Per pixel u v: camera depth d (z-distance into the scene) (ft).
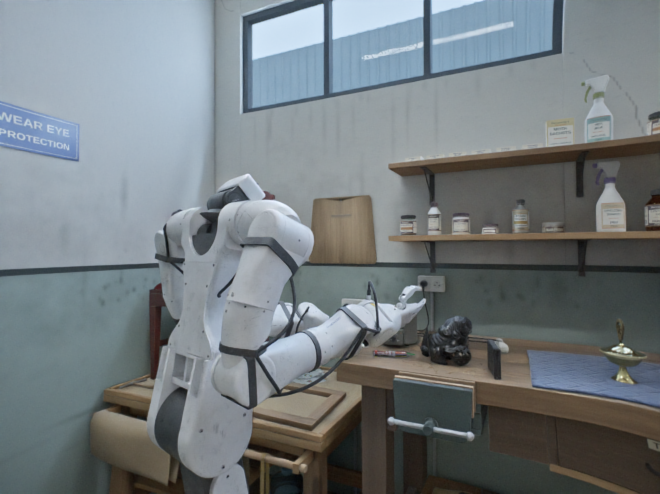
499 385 3.767
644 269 5.079
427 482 5.838
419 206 6.325
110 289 6.103
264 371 2.312
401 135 6.488
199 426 2.642
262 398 2.332
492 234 5.177
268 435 4.651
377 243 6.612
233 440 2.831
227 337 2.307
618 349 3.854
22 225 5.102
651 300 5.047
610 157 5.209
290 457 6.928
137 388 6.009
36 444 5.297
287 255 2.461
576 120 5.436
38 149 5.264
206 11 8.066
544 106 5.607
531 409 3.647
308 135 7.248
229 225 2.812
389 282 6.500
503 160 5.334
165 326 7.008
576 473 3.670
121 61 6.351
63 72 5.588
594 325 5.280
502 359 4.596
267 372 2.322
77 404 5.669
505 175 5.798
